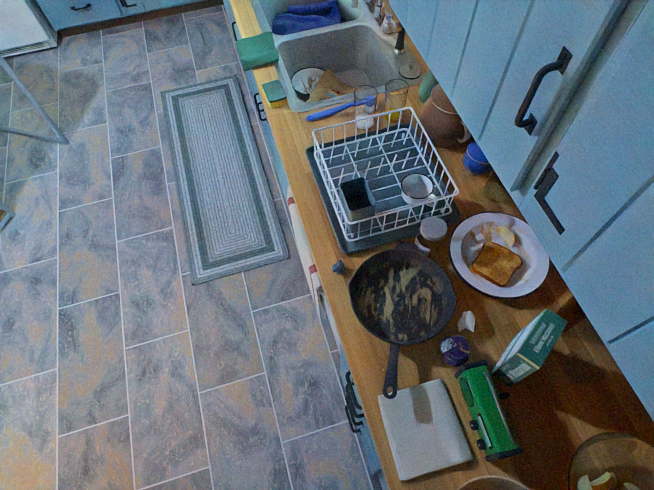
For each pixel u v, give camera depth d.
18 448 1.827
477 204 1.260
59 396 1.926
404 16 0.951
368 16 1.701
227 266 2.208
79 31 3.176
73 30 3.158
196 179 2.491
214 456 1.789
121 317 2.101
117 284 2.187
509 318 1.090
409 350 1.058
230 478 1.748
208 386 1.928
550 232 0.661
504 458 0.937
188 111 2.761
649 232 0.488
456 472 0.927
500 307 1.105
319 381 1.924
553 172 0.615
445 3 0.774
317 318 2.067
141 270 2.222
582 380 1.011
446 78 0.845
